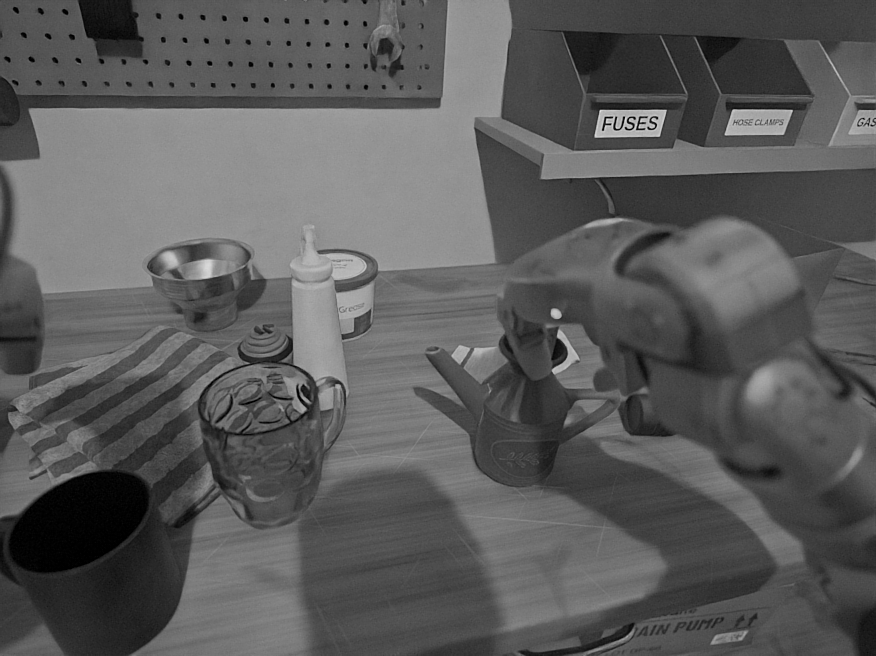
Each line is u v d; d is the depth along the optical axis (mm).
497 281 868
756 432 201
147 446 479
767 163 667
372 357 662
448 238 892
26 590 305
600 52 755
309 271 491
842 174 1021
